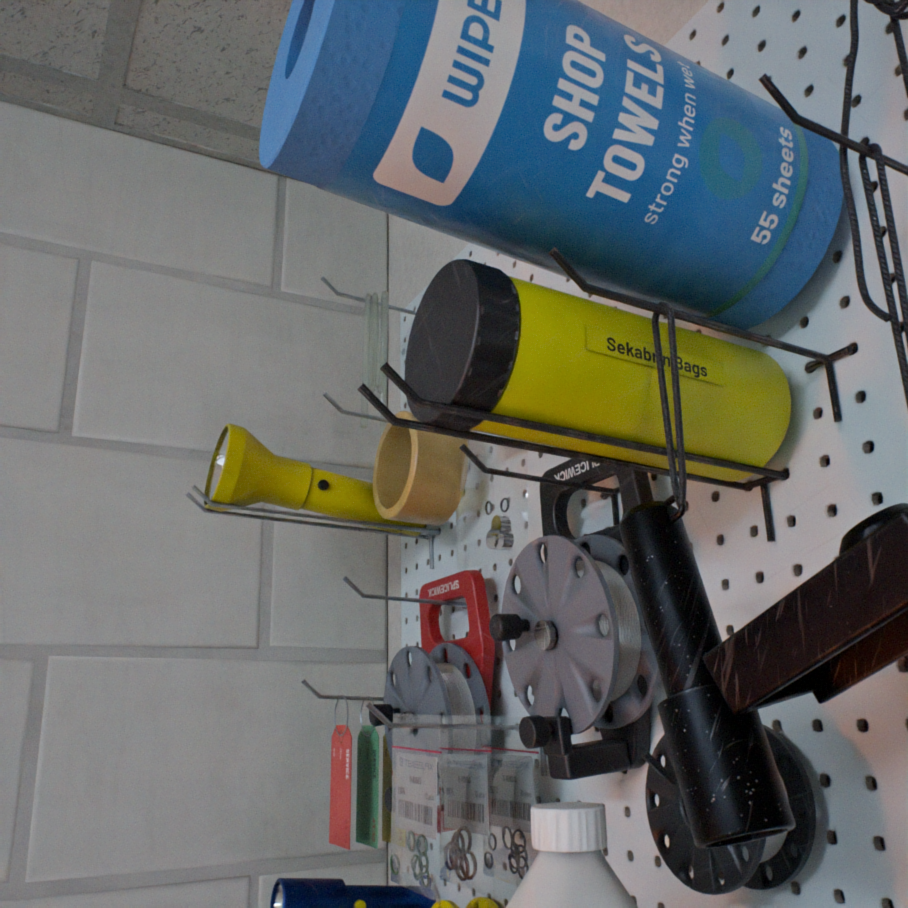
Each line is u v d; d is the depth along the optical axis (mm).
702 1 578
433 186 359
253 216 990
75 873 740
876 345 405
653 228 387
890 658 300
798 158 403
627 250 396
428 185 358
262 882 809
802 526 432
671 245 395
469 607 679
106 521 828
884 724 379
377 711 558
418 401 350
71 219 888
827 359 424
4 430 807
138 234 918
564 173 361
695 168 378
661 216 384
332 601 915
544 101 344
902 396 390
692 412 401
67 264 875
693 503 504
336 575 925
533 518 659
